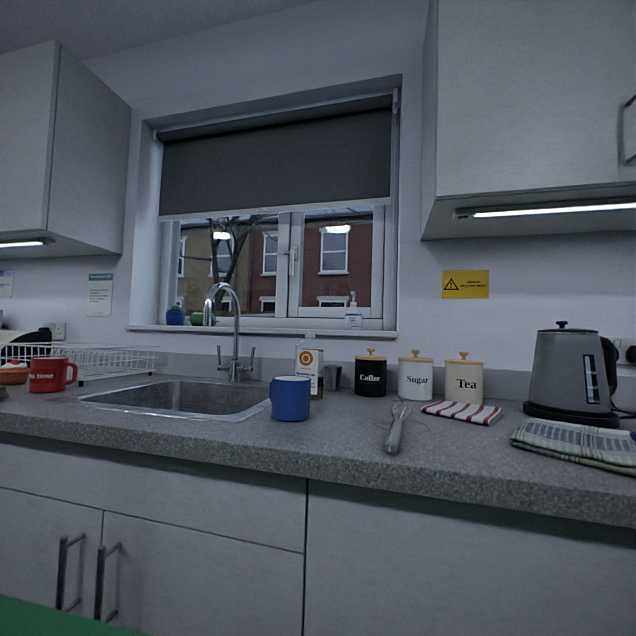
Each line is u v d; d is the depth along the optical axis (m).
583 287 0.912
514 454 0.470
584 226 0.865
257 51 1.240
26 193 1.060
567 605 0.395
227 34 1.281
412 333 1.027
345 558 0.468
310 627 0.475
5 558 0.642
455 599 0.427
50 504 0.620
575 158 0.648
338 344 1.088
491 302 0.972
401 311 1.040
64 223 1.108
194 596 0.528
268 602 0.494
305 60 1.184
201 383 1.066
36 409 0.642
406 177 1.061
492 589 0.417
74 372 0.841
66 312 1.419
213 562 0.522
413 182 1.054
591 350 0.663
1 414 0.613
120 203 1.338
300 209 1.250
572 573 0.395
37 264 1.483
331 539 0.475
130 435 0.532
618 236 0.897
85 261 1.407
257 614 0.498
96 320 1.371
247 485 0.515
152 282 1.454
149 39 1.365
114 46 1.404
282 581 0.490
